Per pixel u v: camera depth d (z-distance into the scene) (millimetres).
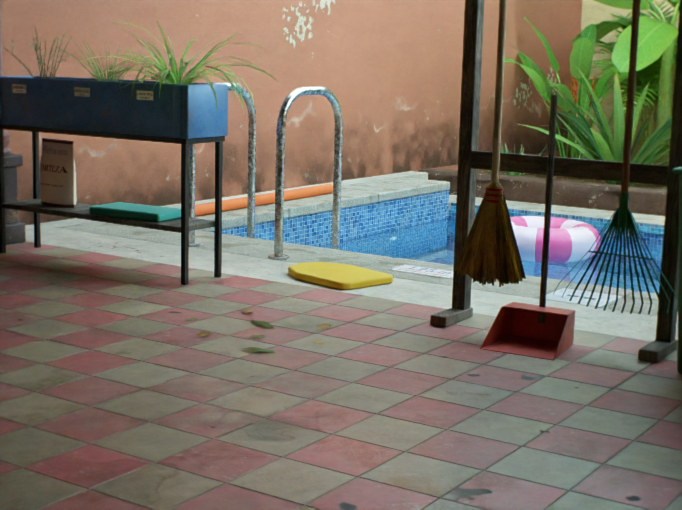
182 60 4220
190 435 2720
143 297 4205
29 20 5656
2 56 5545
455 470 2537
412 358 3469
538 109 10830
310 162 7819
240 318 3917
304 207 6818
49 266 4743
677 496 2414
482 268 3831
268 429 2779
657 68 9844
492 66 9926
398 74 8640
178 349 3494
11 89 4819
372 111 8397
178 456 2578
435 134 9224
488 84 9902
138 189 6451
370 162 8457
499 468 2555
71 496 2329
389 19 8442
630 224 3556
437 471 2528
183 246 4415
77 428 2746
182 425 2791
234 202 6506
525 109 10588
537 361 3464
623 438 2778
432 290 4464
